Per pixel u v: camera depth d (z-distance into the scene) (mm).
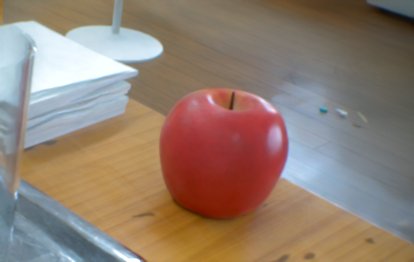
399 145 2703
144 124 556
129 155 512
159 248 422
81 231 396
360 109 2947
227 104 454
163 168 453
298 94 3004
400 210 2298
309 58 3388
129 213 449
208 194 435
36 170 479
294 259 429
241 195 434
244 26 3675
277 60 3315
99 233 394
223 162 423
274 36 3598
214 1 3980
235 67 3178
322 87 3101
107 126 546
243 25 3686
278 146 433
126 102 556
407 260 443
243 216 462
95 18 3503
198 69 3106
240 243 436
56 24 3365
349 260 435
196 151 426
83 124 538
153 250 419
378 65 3417
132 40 3214
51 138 518
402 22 4059
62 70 526
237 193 433
